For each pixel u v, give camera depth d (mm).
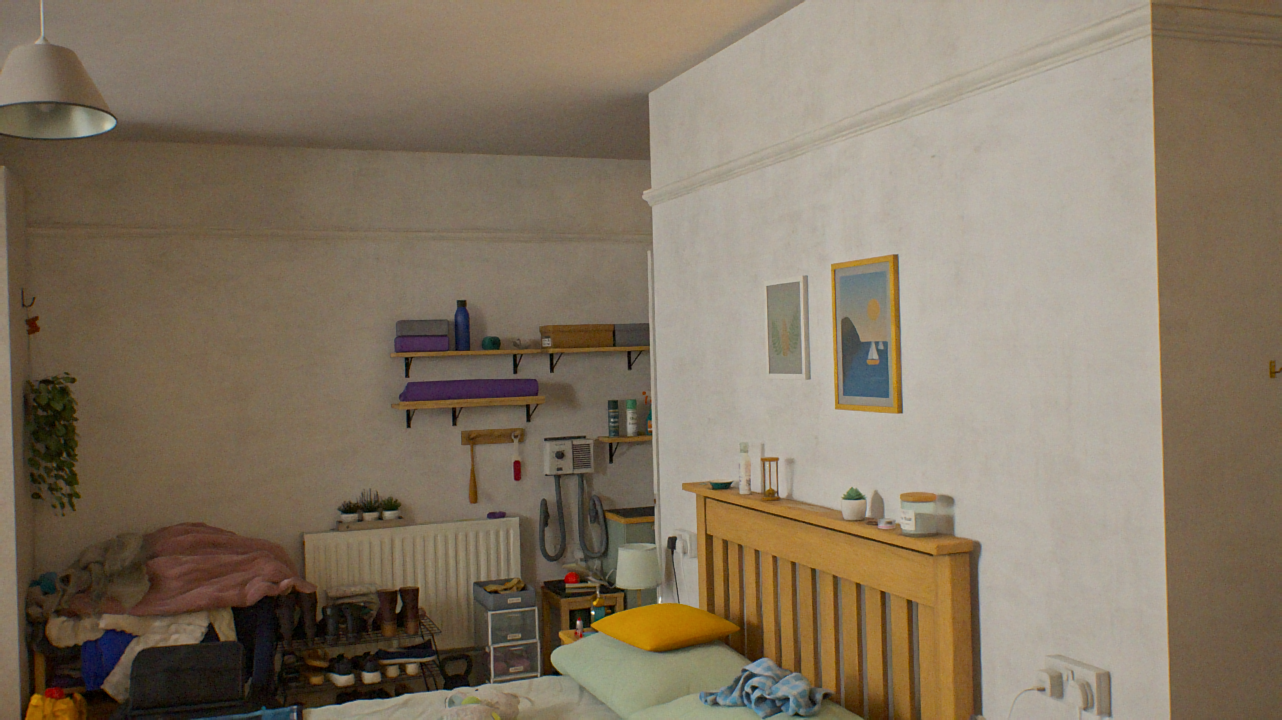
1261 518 2229
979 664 2660
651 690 3170
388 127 4960
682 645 3382
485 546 5559
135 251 5115
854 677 3053
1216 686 2184
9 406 4401
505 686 3595
